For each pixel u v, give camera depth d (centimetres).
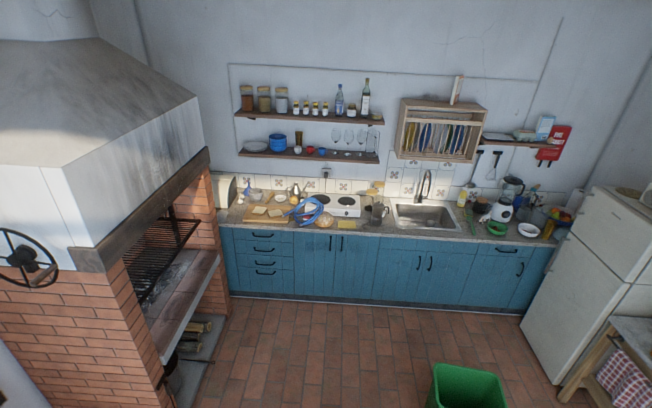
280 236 260.8
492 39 233.2
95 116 123.5
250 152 265.8
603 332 210.9
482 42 234.5
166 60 249.6
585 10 221.9
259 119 270.5
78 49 131.9
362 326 285.9
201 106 266.9
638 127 241.3
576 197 278.7
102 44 145.5
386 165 287.2
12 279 123.5
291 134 276.1
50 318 140.9
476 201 281.1
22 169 103.2
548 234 250.9
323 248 265.3
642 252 178.6
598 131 264.1
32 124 107.5
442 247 259.8
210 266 230.0
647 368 174.0
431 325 290.4
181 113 178.0
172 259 189.3
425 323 292.1
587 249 217.6
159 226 216.8
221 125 274.5
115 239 128.3
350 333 278.9
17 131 106.5
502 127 265.6
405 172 289.0
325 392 234.1
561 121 261.2
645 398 165.6
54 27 123.3
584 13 222.8
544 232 252.6
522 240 251.6
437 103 246.3
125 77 148.3
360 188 299.2
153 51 246.7
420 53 239.8
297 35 237.0
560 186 290.8
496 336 283.5
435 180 291.9
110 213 126.6
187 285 211.4
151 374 164.0
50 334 147.6
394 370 251.5
